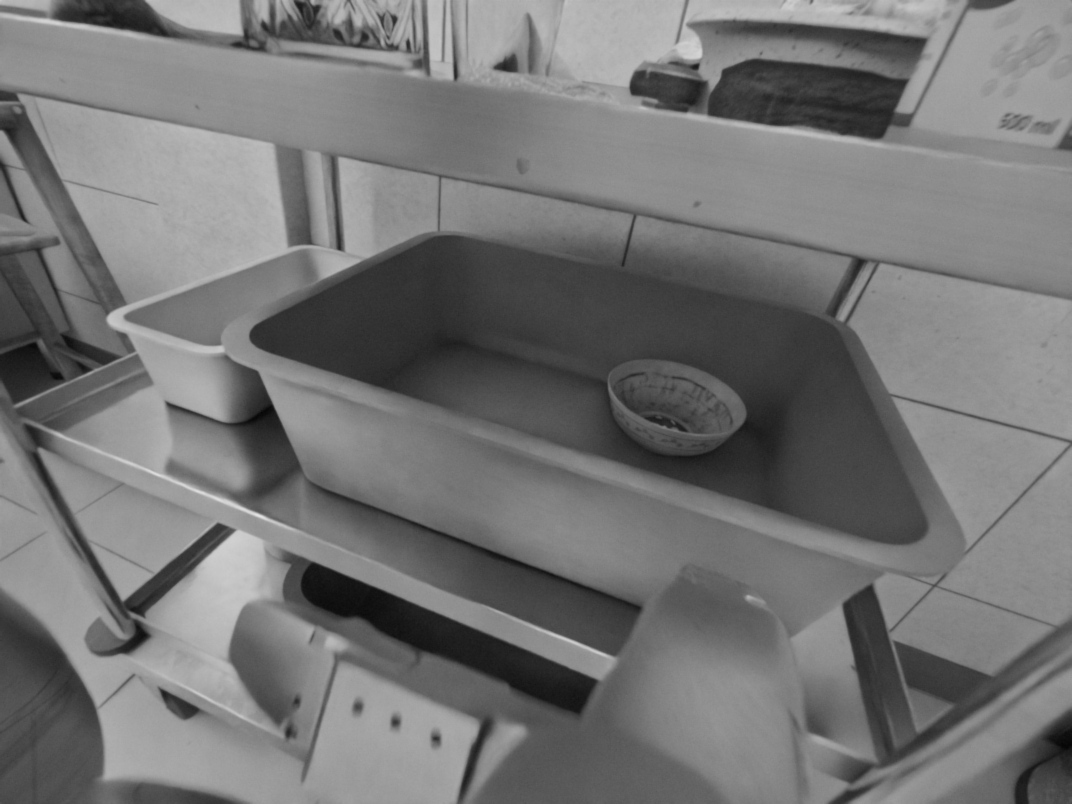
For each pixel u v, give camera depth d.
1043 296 0.574
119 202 1.055
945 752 0.245
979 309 0.602
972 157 0.149
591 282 0.629
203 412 0.520
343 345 0.511
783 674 0.099
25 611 0.285
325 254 0.697
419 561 0.408
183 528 1.035
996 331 0.607
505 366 0.677
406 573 0.370
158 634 0.634
